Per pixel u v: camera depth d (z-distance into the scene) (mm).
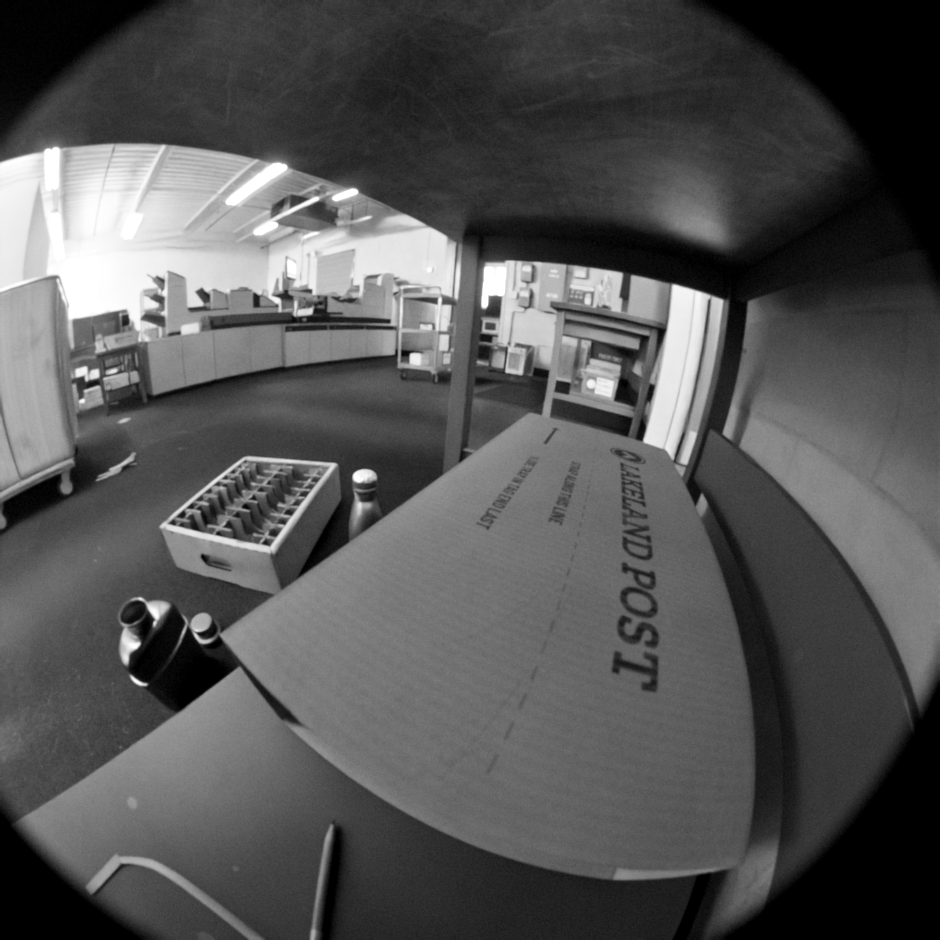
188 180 2456
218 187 3042
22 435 451
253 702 199
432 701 120
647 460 435
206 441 1322
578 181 273
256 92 102
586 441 487
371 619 162
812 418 215
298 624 152
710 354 1183
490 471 351
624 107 104
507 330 4483
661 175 186
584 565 212
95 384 3870
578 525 261
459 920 51
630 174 212
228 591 559
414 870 91
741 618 299
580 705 114
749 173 93
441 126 200
